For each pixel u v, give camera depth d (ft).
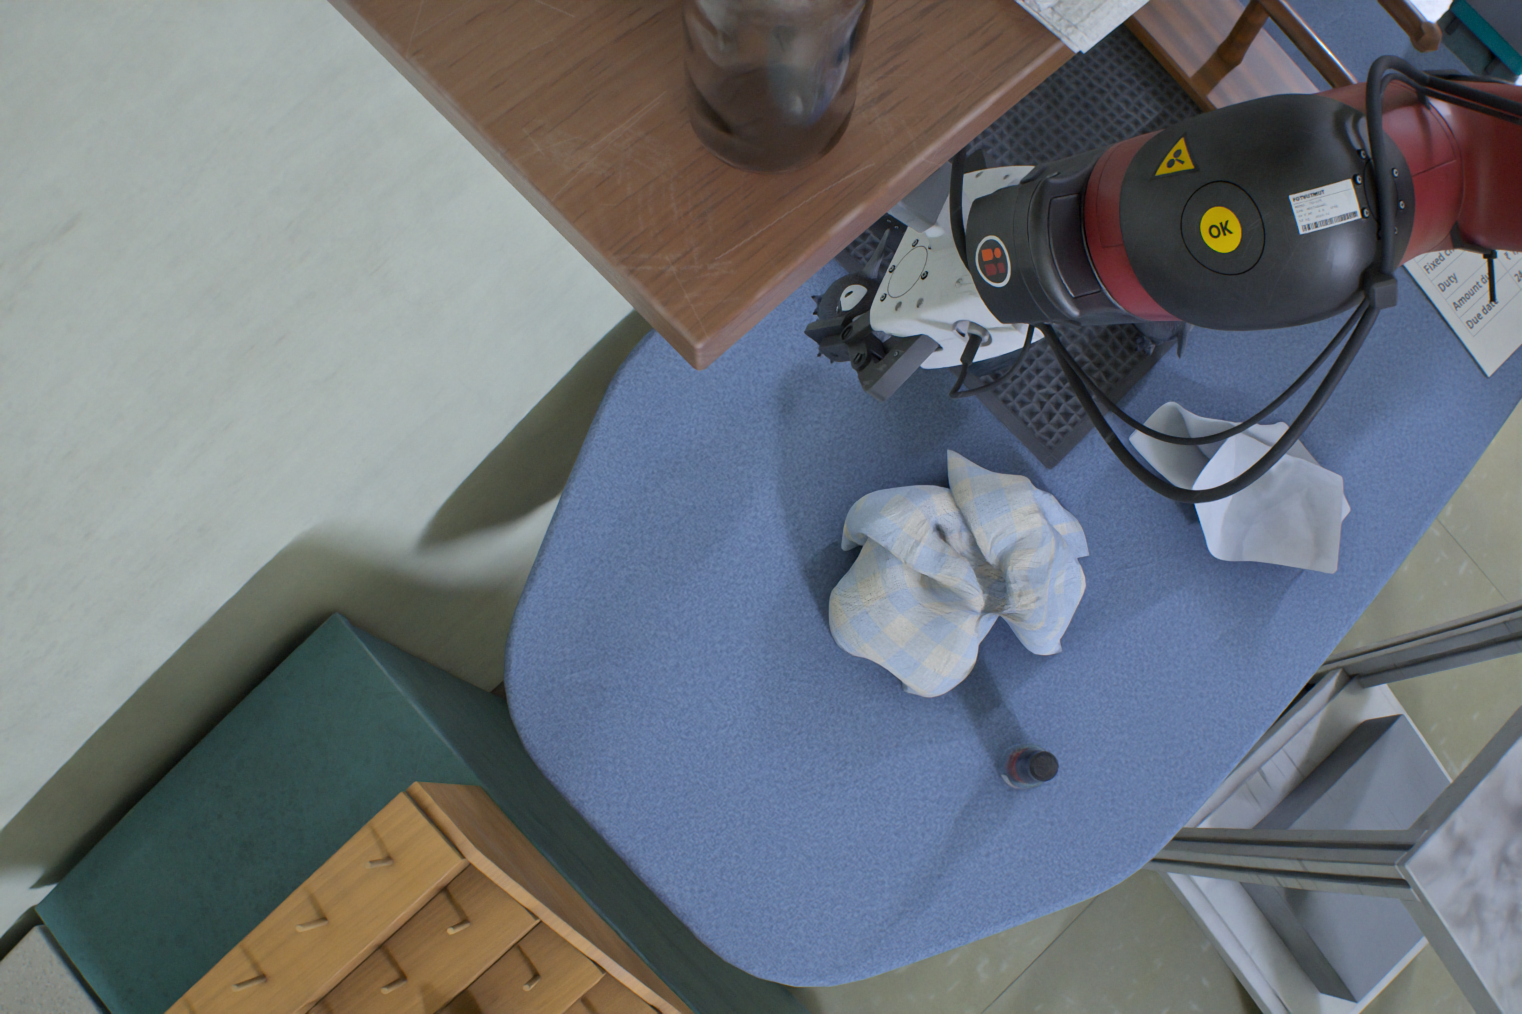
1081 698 2.581
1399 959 4.192
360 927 1.920
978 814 2.519
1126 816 2.527
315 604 2.651
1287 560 2.556
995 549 2.496
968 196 2.092
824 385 2.712
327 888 1.931
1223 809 4.636
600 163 0.958
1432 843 2.693
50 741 2.055
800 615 2.598
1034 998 4.914
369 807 2.532
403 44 0.978
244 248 1.492
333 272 1.710
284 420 1.927
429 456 2.529
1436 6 3.140
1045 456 2.688
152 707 2.337
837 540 2.637
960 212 1.839
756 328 2.736
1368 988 4.165
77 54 1.014
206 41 1.149
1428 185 1.546
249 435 1.871
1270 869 3.607
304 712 2.571
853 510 2.528
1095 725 2.569
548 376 2.704
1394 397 2.770
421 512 2.740
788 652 2.580
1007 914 2.473
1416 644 4.230
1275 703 2.593
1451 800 2.803
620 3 0.993
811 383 2.712
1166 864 4.519
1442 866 2.680
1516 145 1.559
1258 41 2.918
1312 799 4.368
